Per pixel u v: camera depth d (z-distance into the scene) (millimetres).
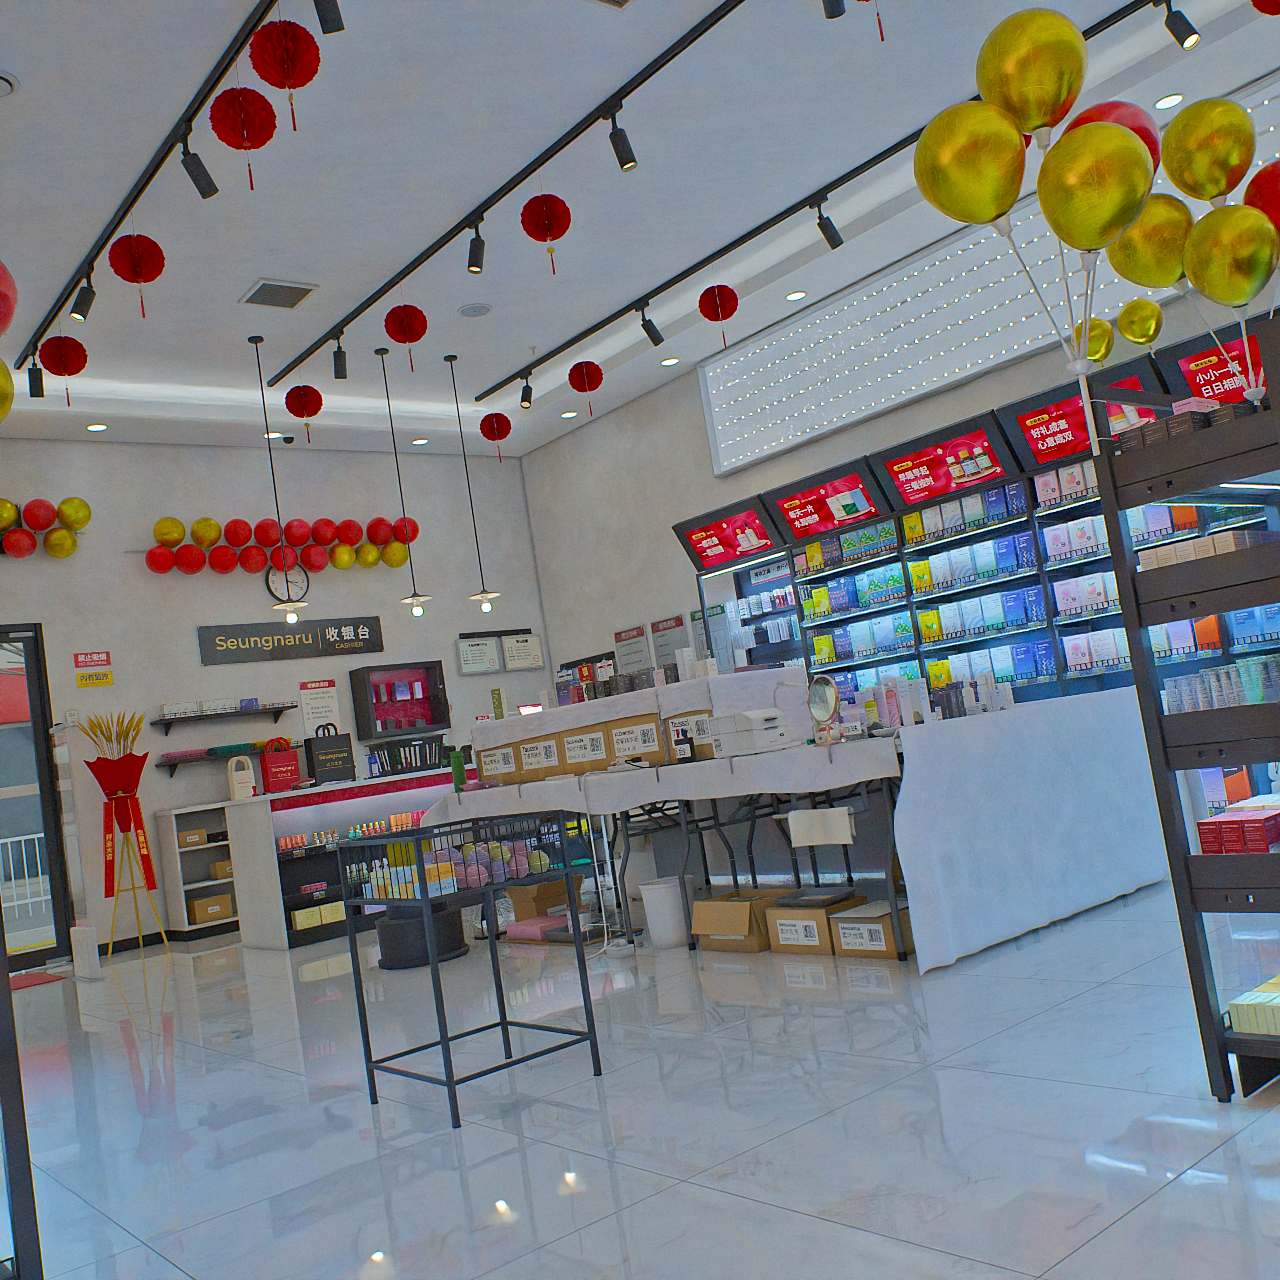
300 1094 3551
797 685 5000
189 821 8656
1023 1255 1852
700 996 4051
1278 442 2193
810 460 8350
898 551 7311
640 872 6770
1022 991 3454
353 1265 2216
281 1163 2905
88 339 7363
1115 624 6690
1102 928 4133
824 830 4221
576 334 8624
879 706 5341
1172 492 2360
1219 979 3250
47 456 8460
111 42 4589
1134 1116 2355
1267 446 2241
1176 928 3952
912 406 7666
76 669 8354
